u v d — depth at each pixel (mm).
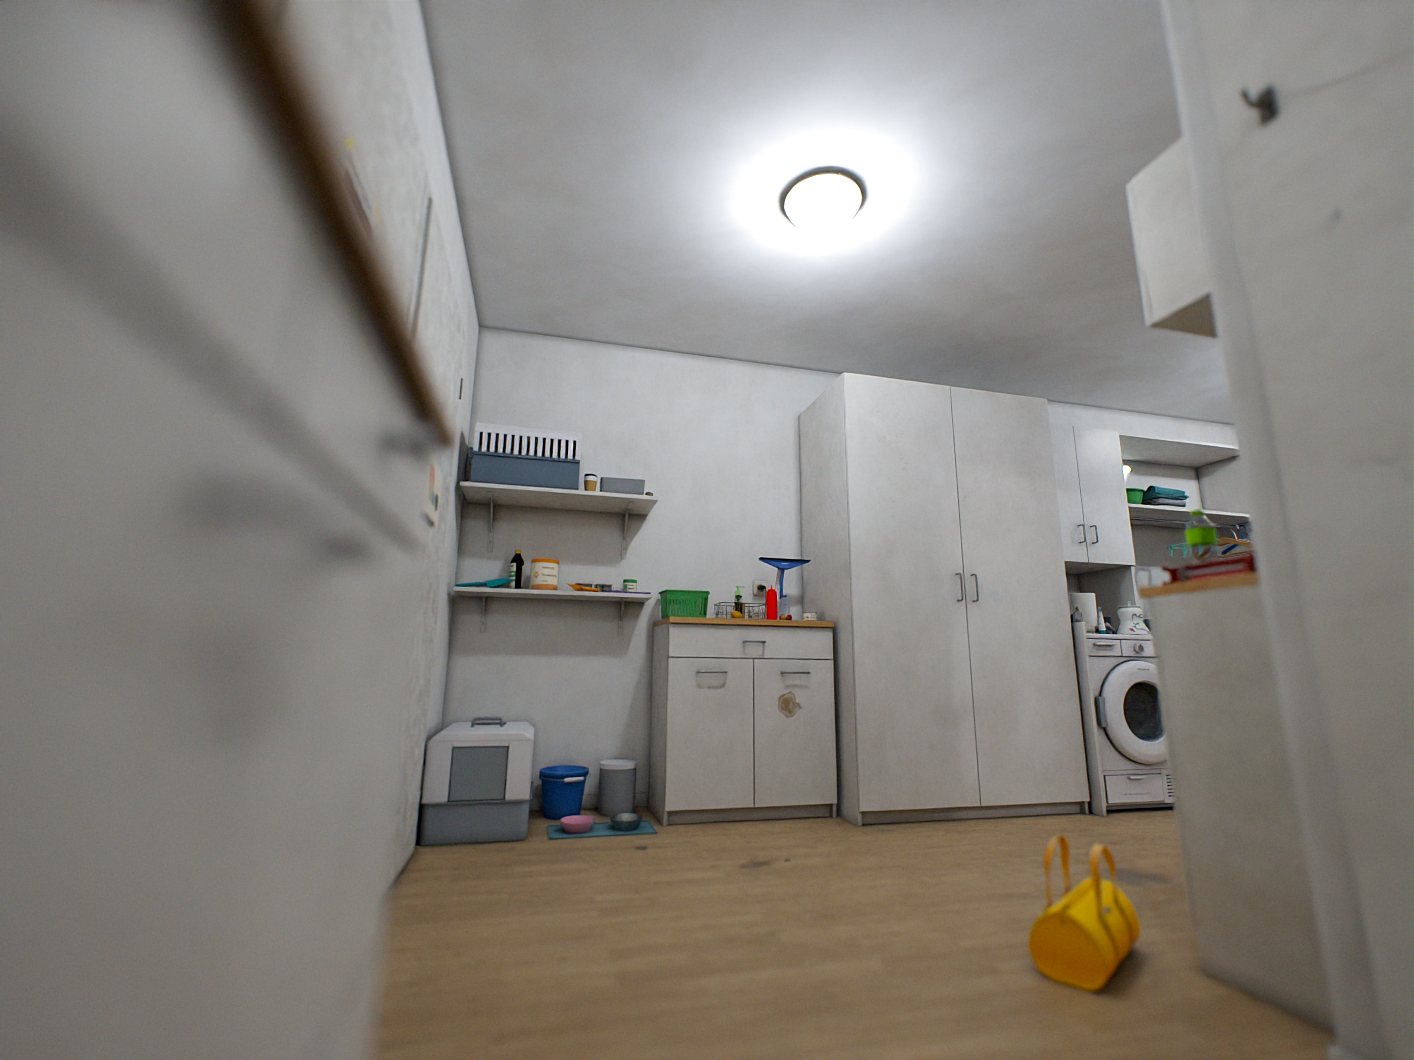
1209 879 1454
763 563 3499
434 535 2280
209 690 260
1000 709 3011
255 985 324
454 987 1344
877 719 2849
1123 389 4034
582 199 2440
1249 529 4063
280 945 353
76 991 193
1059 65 1877
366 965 563
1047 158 2218
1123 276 2878
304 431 341
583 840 2478
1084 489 3645
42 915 178
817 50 1840
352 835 482
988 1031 1205
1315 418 1108
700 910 1783
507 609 3123
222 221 247
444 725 2953
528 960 1471
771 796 2830
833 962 1479
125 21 188
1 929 164
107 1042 210
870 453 3116
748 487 3568
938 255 2746
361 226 352
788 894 1917
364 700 491
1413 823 952
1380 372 1024
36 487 166
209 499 241
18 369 158
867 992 1344
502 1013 1247
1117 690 3129
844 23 1762
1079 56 1848
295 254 315
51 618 174
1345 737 1038
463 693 3000
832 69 1898
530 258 2799
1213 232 1355
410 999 1295
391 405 515
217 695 267
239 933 302
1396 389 1003
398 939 1574
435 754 2444
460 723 2876
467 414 3137
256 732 306
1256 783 1372
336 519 281
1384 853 982
